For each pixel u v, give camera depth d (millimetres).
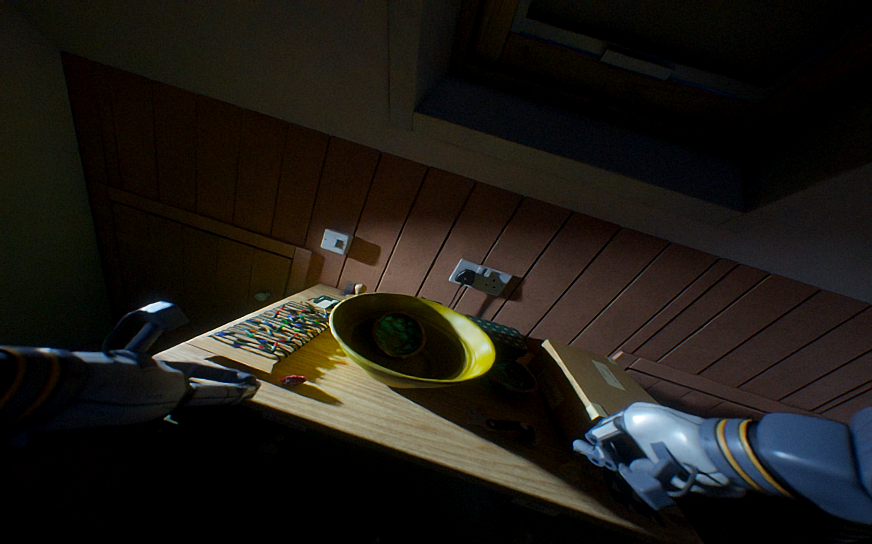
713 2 376
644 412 238
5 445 706
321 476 445
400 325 584
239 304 877
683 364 723
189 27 468
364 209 676
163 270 865
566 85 511
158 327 200
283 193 692
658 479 198
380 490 435
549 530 404
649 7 398
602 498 378
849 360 645
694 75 442
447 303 760
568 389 496
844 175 365
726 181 498
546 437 461
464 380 370
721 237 539
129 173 741
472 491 391
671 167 496
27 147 654
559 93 515
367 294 554
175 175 721
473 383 547
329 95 511
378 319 514
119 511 654
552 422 498
